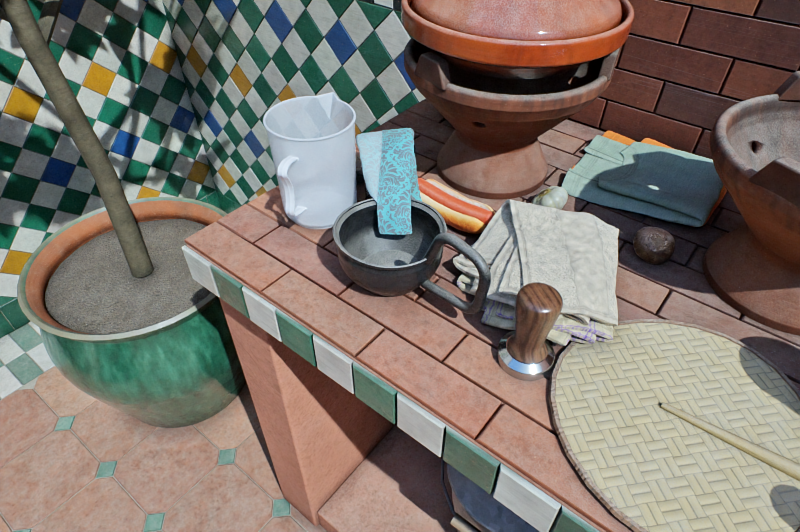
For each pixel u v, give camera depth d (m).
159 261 1.255
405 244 0.675
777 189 0.480
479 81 0.804
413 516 1.159
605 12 0.602
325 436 1.036
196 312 1.102
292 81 1.358
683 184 0.767
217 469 1.306
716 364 0.550
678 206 0.713
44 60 0.883
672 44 0.778
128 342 1.071
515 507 0.504
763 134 0.625
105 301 1.163
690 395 0.523
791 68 0.705
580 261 0.579
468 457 0.510
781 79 0.719
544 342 0.550
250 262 0.666
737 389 0.528
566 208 0.753
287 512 1.232
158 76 1.618
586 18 0.586
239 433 1.375
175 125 1.732
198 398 1.258
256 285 0.637
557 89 0.761
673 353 0.560
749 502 0.447
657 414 0.507
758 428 0.497
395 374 0.546
